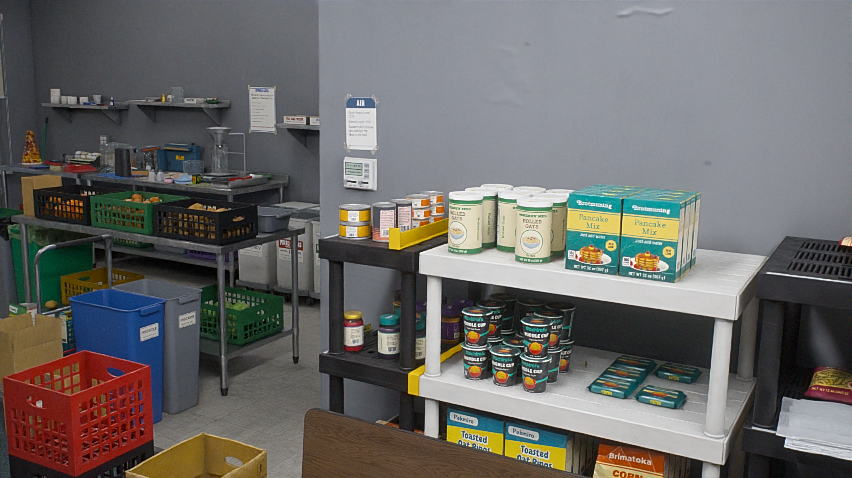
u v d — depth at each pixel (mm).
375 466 2615
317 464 2727
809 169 2482
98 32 8432
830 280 1951
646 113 2693
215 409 4618
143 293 4795
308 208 7142
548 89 2843
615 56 2714
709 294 2108
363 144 3243
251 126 7636
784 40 2463
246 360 5420
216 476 2865
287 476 3862
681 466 2512
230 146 7799
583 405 2373
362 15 3159
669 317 2756
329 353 2765
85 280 6116
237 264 7087
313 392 4894
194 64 7866
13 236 5777
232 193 6867
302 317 6409
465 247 2483
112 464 2800
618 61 2712
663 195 2281
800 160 2491
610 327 2862
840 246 2334
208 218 4692
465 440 2590
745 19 2507
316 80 7208
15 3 8743
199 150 7883
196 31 7792
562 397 2430
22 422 2758
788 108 2485
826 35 2407
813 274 2011
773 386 2069
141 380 2928
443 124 3060
